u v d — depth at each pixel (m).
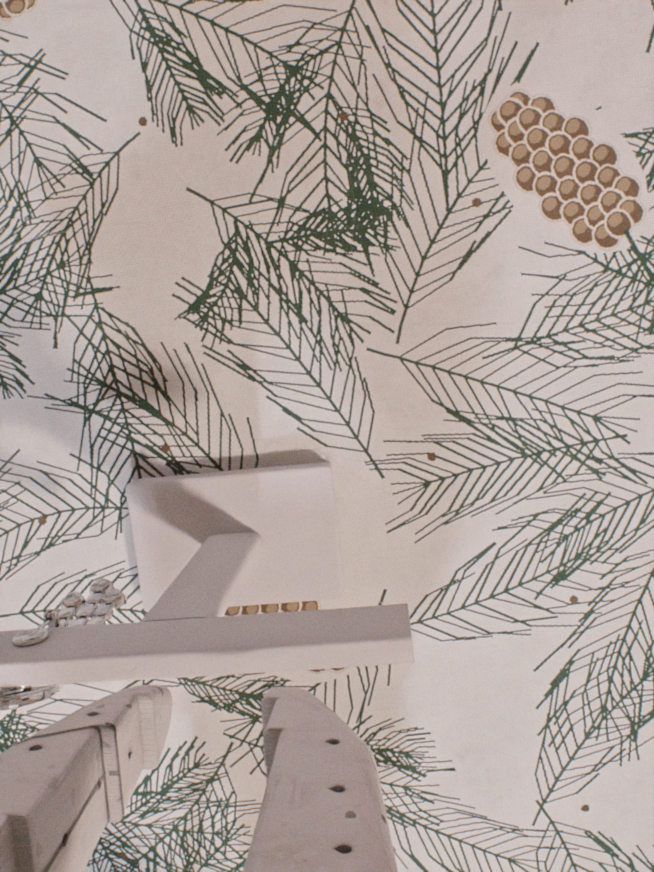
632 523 0.192
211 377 0.195
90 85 0.185
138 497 0.194
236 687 0.208
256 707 0.208
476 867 0.211
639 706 0.199
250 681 0.207
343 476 0.196
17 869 0.071
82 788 0.084
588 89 0.177
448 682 0.203
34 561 0.206
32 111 0.187
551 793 0.205
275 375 0.194
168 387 0.197
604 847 0.206
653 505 0.191
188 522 0.194
